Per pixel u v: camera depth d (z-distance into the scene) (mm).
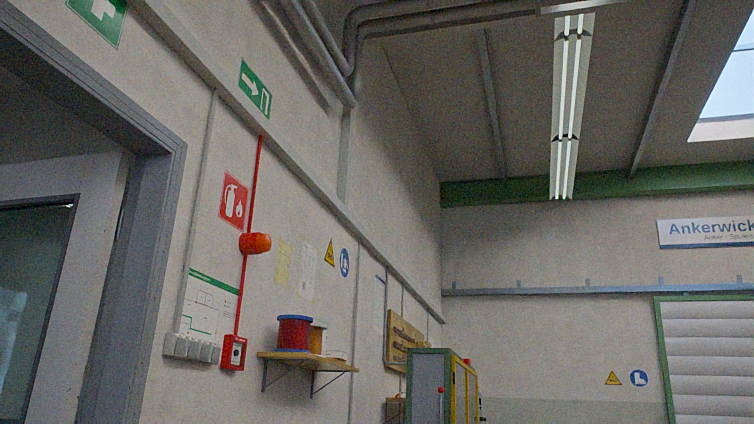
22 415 1617
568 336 6502
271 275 2522
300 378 2764
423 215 6190
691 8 4021
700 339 6069
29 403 1628
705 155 6392
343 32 3447
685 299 6237
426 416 2837
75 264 1759
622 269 6598
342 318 3413
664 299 6294
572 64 4243
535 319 6667
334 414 3189
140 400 1643
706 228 6486
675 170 6710
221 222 2140
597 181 6919
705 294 6268
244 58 2392
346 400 3398
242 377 2226
